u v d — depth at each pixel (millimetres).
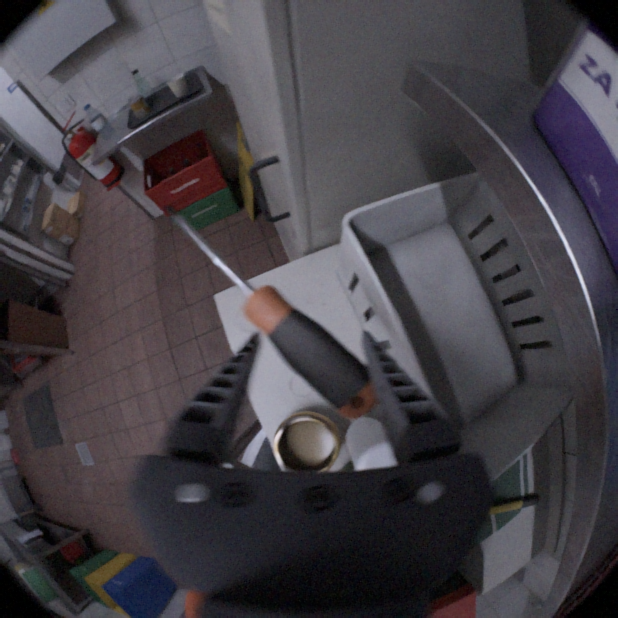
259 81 190
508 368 439
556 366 312
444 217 473
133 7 248
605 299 70
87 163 748
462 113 104
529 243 105
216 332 1409
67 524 1036
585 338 77
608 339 66
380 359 130
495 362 445
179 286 1477
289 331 140
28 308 1052
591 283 73
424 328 469
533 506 346
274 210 888
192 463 58
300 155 255
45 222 1249
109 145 670
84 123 639
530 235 102
